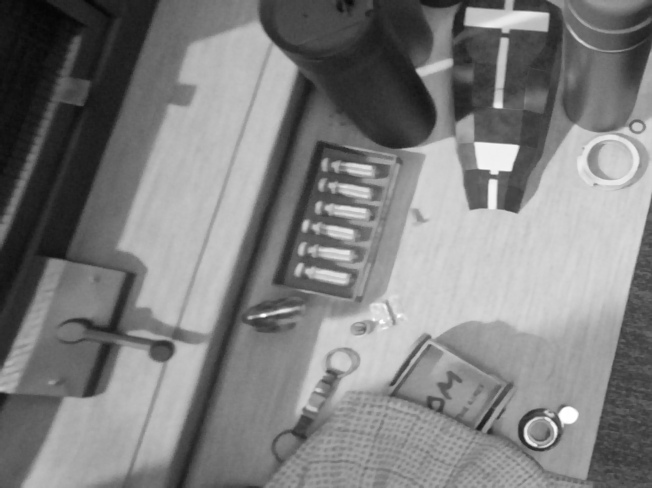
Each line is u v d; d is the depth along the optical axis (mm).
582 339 588
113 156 542
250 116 547
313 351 587
